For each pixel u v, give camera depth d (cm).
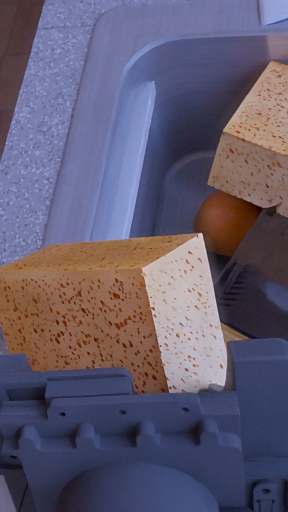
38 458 20.3
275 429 21.5
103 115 52.0
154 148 62.8
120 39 54.6
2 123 173.3
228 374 21.6
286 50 51.2
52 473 20.7
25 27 184.9
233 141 47.0
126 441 19.7
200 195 65.1
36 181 51.9
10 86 177.7
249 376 20.2
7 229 51.0
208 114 61.2
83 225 48.5
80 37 56.5
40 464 20.5
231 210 56.1
